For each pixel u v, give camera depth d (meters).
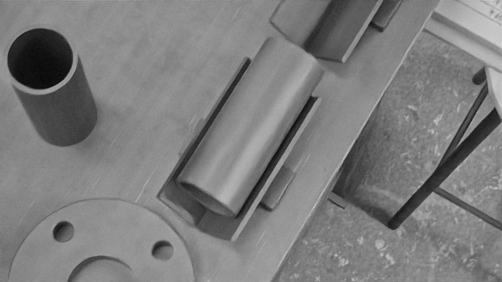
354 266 1.945
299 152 1.184
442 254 1.951
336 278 1.940
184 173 1.105
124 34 1.216
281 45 1.127
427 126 2.008
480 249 1.953
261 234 1.162
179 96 1.199
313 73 1.130
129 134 1.188
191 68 1.206
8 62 1.055
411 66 2.036
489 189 1.980
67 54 1.103
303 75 1.123
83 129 1.163
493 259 1.949
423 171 1.988
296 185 1.175
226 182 1.092
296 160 1.182
